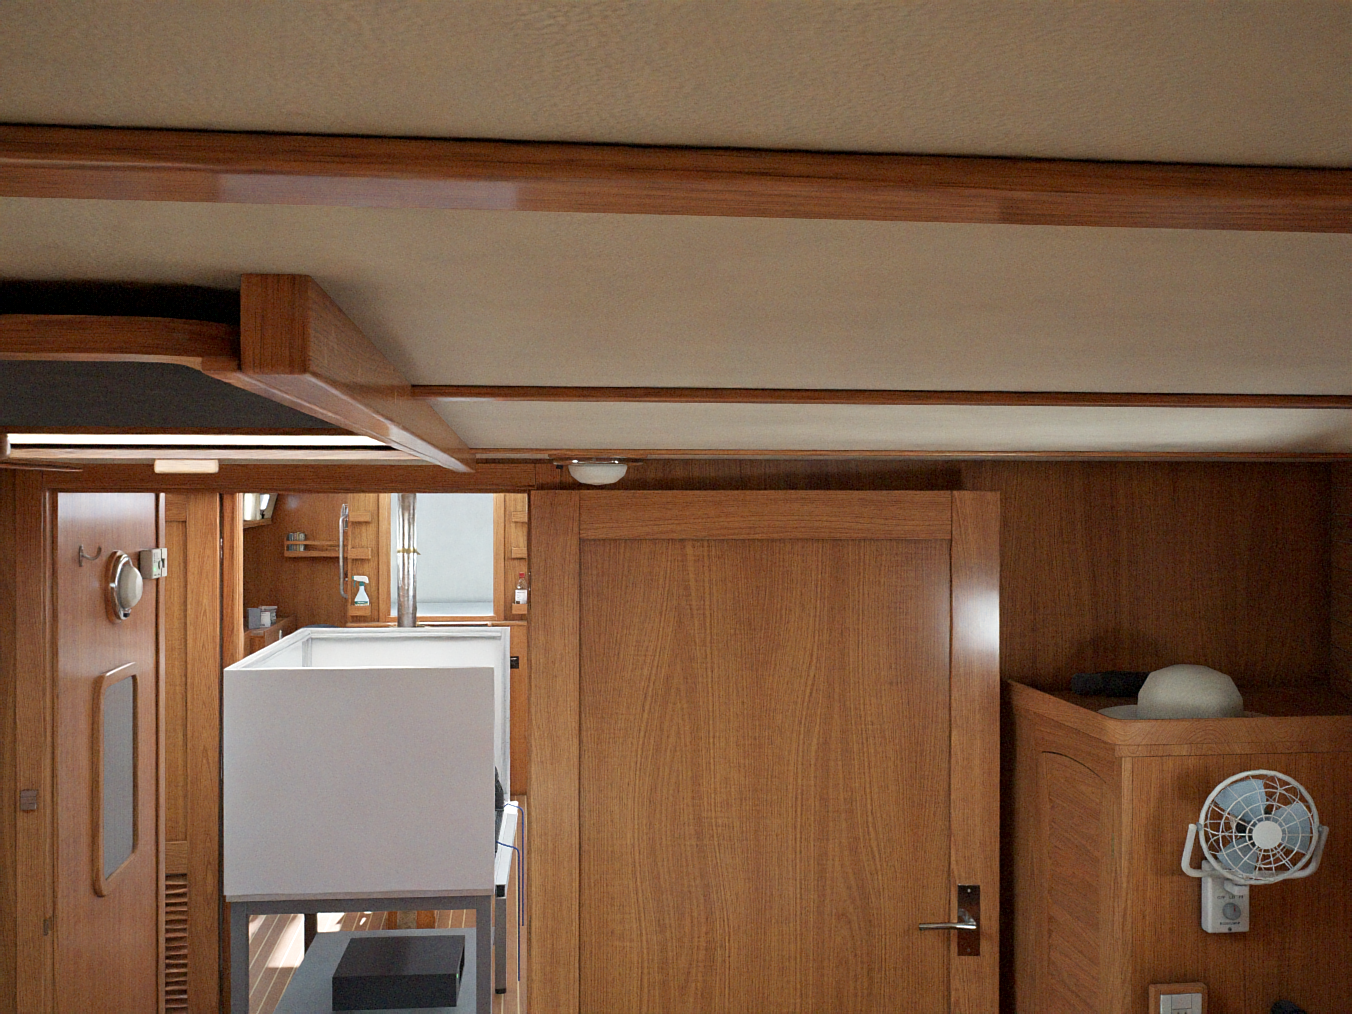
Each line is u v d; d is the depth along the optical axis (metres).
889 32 0.199
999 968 2.711
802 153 0.267
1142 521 2.802
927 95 0.231
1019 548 2.768
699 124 0.249
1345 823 2.216
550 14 0.192
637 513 2.589
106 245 0.372
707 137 0.258
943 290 0.452
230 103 0.236
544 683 2.594
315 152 0.254
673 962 2.603
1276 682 2.841
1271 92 0.229
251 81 0.224
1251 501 2.832
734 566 2.597
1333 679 2.823
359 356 0.557
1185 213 0.290
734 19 0.194
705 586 2.598
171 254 0.386
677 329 0.561
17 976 2.518
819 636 2.595
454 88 0.227
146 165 0.252
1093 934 2.299
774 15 0.192
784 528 2.585
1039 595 2.774
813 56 0.210
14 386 0.629
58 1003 2.567
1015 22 0.195
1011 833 2.646
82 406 0.774
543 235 0.357
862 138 0.259
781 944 2.599
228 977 4.279
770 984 2.600
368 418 0.664
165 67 0.216
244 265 0.404
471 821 3.764
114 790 2.935
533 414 1.167
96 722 2.809
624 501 2.589
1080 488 2.784
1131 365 0.716
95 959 2.824
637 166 0.262
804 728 2.596
